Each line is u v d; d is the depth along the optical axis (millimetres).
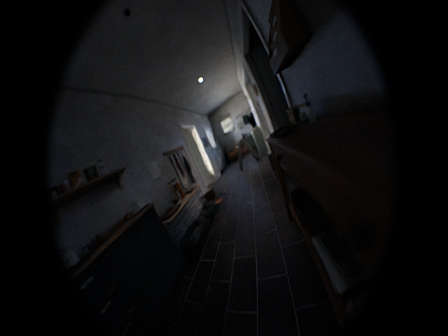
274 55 473
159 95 1899
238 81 3493
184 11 801
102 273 377
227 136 5414
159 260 812
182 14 823
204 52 1597
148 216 881
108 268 424
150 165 1498
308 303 345
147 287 601
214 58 1877
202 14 937
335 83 283
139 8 519
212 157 4137
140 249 697
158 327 518
